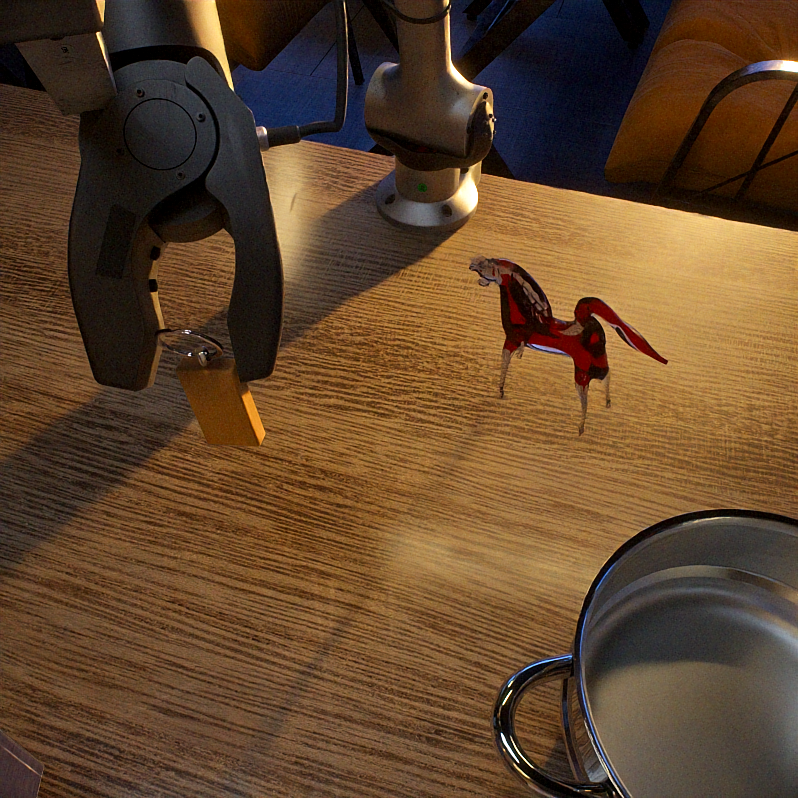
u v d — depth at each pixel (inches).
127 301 12.17
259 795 18.42
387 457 24.53
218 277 29.86
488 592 21.64
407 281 29.67
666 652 20.43
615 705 19.58
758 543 19.35
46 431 25.24
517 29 59.46
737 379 26.50
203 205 12.64
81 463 24.44
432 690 19.95
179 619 21.19
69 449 24.78
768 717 19.38
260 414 25.64
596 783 15.91
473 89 28.11
